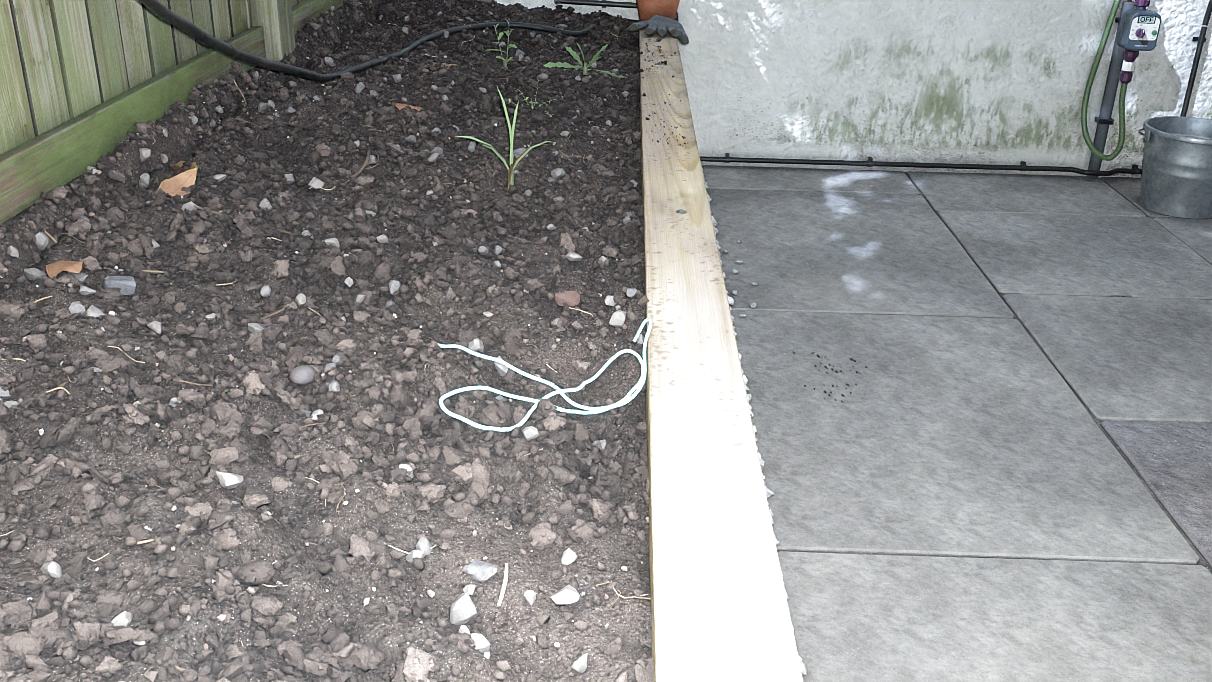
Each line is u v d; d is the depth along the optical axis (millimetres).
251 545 857
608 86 2477
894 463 1921
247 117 1931
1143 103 3451
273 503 952
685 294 1358
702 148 3544
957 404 2122
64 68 1445
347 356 1200
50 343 1127
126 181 1514
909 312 2518
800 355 2302
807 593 1591
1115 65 3372
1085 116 3445
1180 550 1706
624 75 2580
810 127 3507
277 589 829
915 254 2860
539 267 1475
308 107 1985
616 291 1442
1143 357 2330
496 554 921
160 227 1432
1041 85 3436
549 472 1010
